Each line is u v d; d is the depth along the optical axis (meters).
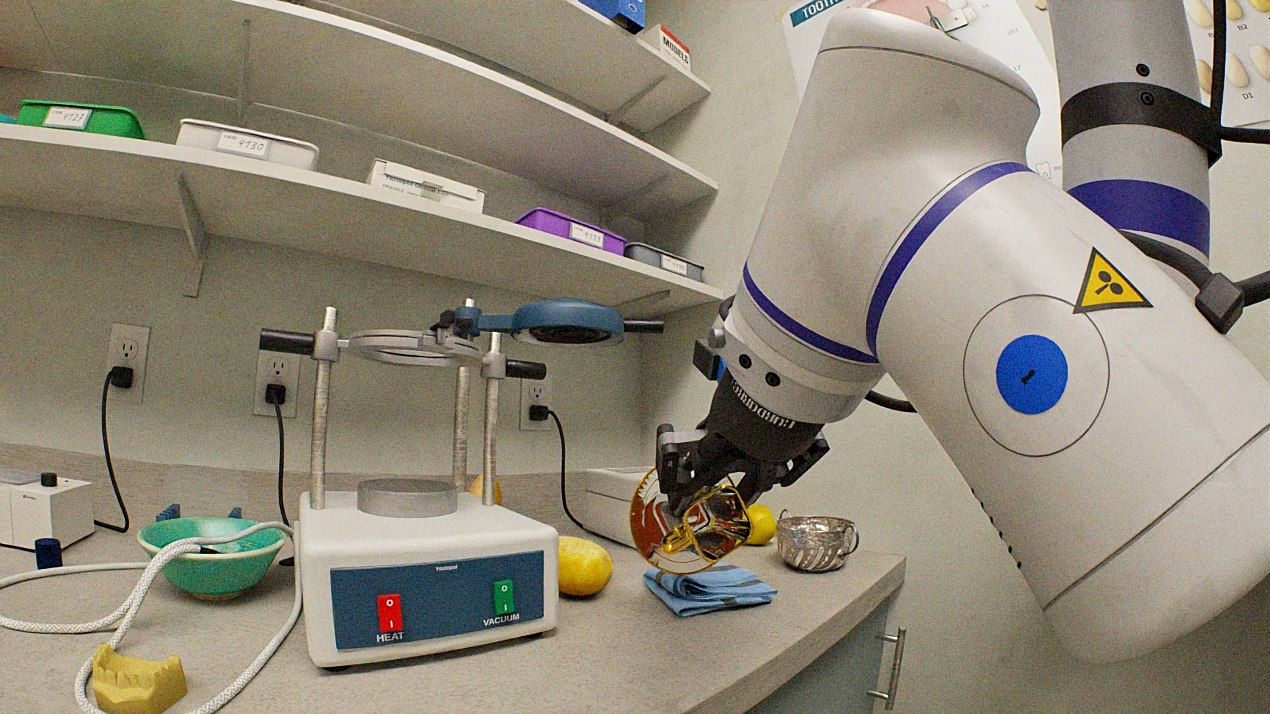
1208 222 0.102
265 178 0.399
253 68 0.474
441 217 0.536
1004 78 0.103
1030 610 0.397
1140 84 0.108
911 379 0.134
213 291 0.524
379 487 0.375
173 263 0.481
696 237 0.966
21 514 0.204
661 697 0.265
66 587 0.192
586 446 0.941
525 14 0.731
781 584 0.491
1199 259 0.105
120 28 0.290
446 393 0.762
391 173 0.538
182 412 0.482
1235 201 0.208
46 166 0.239
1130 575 0.056
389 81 0.569
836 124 0.147
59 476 0.323
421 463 0.719
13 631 0.106
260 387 0.561
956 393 0.112
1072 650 0.072
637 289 0.837
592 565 0.443
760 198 0.837
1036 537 0.086
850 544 0.521
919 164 0.127
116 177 0.315
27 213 0.297
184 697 0.156
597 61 0.871
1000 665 0.406
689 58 0.971
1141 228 0.124
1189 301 0.061
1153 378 0.060
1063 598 0.075
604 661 0.317
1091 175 0.148
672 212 1.035
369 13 0.671
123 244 0.423
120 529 0.363
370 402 0.676
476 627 0.307
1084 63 0.136
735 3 0.919
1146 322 0.065
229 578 0.291
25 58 0.226
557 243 0.644
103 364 0.400
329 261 0.648
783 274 0.193
